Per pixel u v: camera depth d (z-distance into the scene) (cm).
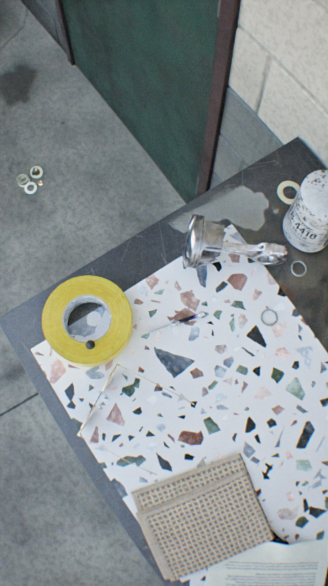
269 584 66.5
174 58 128.2
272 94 97.5
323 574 65.9
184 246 85.4
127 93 178.7
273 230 89.8
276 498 72.4
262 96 102.0
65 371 83.1
